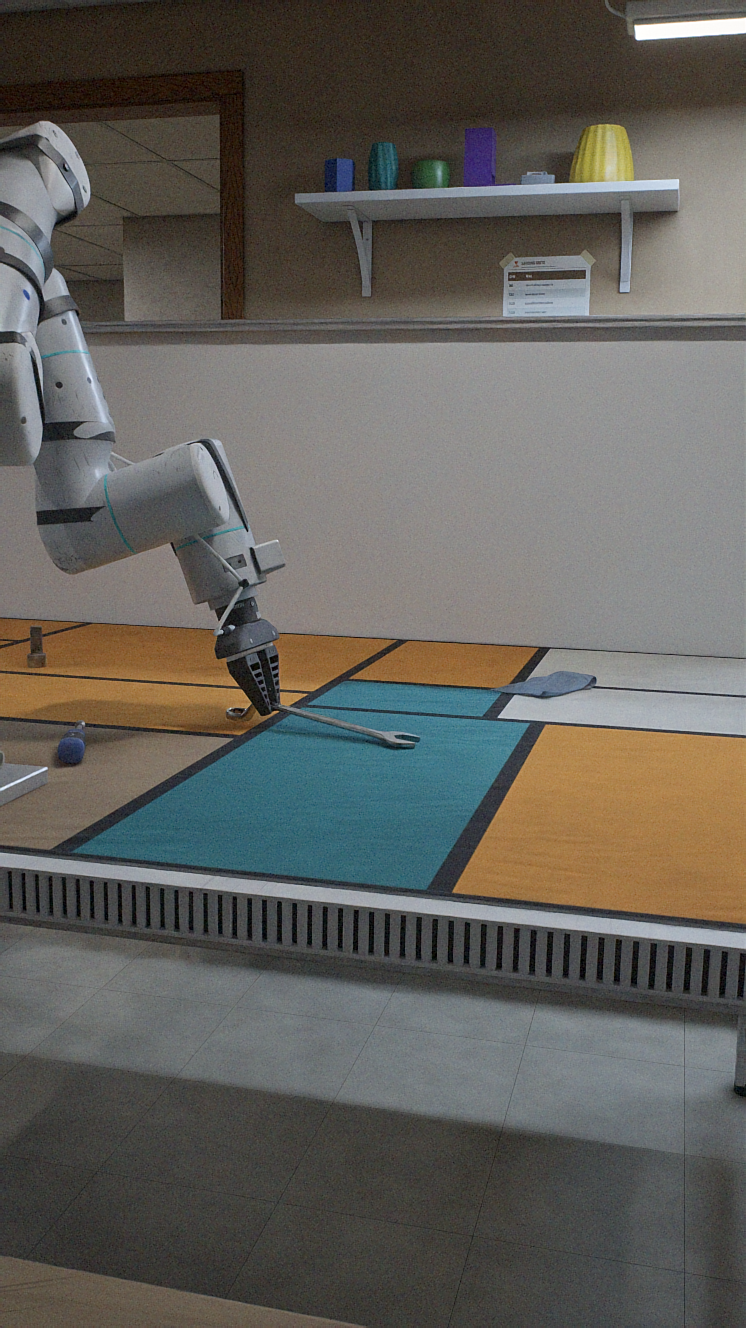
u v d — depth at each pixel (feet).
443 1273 5.568
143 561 7.769
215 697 5.547
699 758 4.554
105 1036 7.777
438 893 3.094
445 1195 6.158
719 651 6.954
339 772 4.265
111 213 19.431
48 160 4.280
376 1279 5.520
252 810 3.790
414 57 9.838
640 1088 7.243
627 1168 6.420
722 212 9.463
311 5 9.971
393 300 10.203
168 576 7.742
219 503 4.551
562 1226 5.925
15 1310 1.099
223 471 4.814
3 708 5.233
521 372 6.976
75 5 10.421
